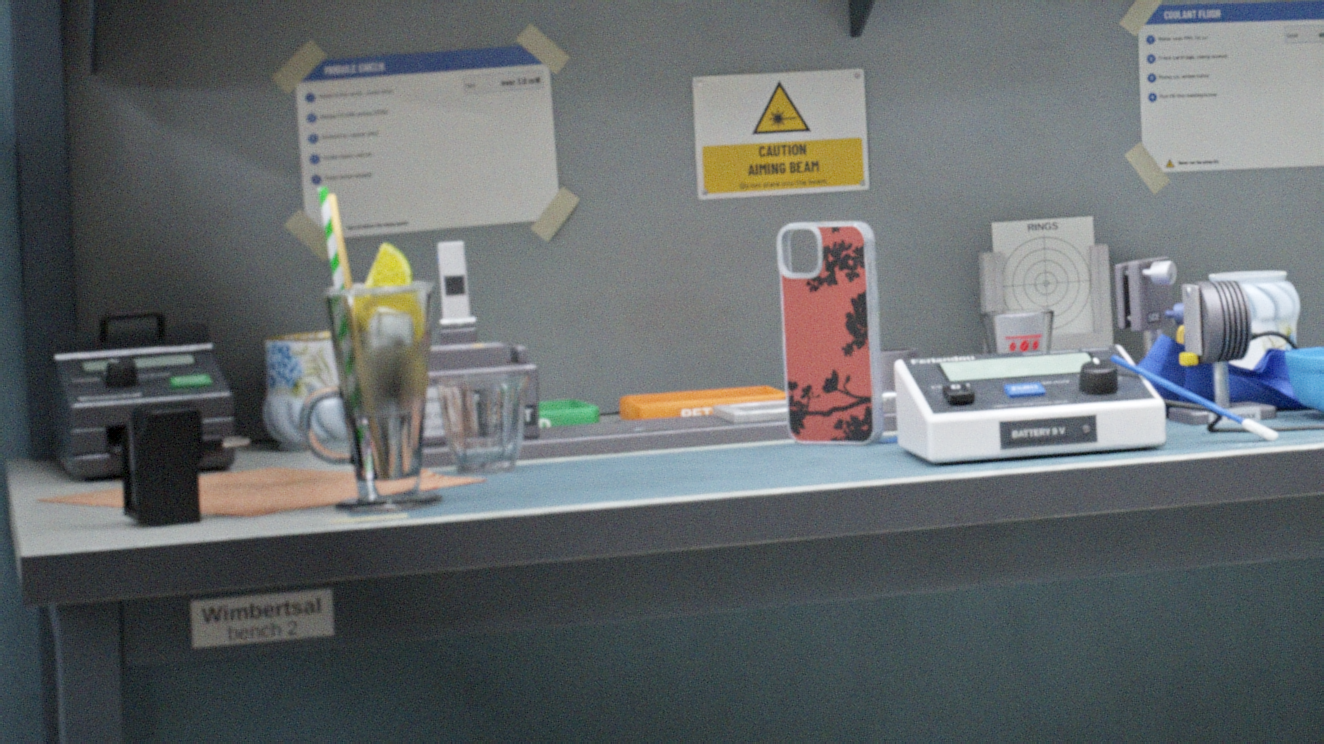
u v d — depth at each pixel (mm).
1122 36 3260
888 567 2534
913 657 3224
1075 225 3190
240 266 3034
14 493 2713
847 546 2526
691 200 3144
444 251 2850
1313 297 3304
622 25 3132
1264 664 3318
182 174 3023
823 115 3177
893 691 3218
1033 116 3234
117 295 3005
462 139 3088
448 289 2842
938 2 3213
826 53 3182
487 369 2778
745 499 2460
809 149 3173
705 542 2451
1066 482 2525
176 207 3020
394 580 2437
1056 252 3184
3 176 3018
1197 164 3275
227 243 3031
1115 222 3252
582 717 3139
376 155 3068
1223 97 3284
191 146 3026
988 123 3222
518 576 2461
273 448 2968
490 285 3092
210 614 2402
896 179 3196
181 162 3023
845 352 2744
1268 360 2876
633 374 3124
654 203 3135
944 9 3214
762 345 3157
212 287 3027
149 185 3015
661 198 3136
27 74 2968
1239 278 3119
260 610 2411
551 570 2467
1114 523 2582
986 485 2508
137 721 3034
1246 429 2687
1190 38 3277
